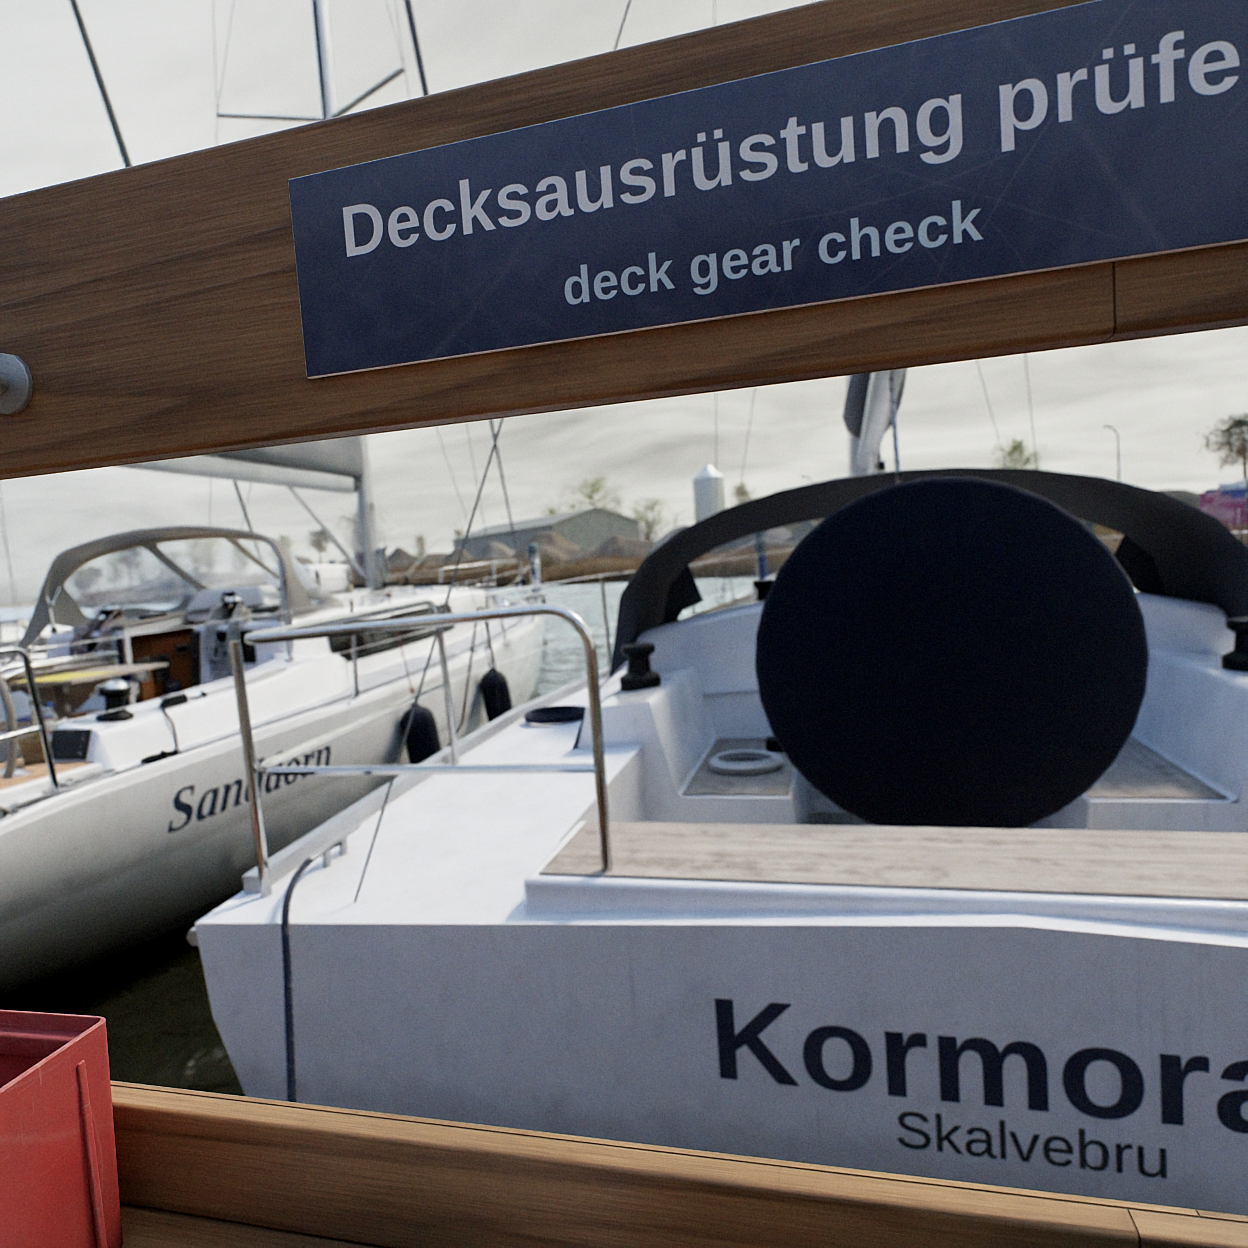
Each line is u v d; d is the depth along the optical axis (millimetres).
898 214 307
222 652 5416
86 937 3411
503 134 343
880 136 306
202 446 399
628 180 331
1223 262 285
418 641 6844
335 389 377
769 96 315
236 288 386
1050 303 300
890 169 306
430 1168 400
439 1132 408
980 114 297
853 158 309
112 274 403
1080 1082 1355
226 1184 434
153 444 405
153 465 5493
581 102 337
